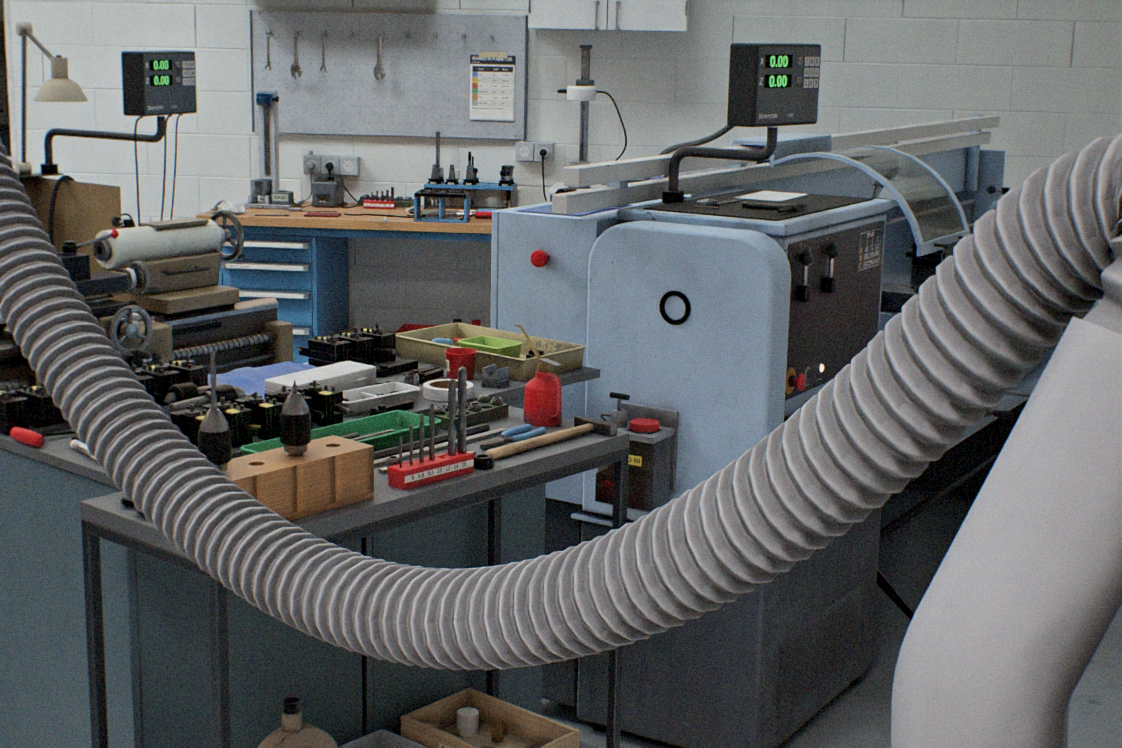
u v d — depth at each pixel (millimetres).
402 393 3282
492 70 7420
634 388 3795
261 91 7384
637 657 3958
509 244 3937
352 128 7547
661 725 3955
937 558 5484
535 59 7422
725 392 3669
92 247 5074
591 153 7486
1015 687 615
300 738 2760
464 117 7481
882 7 7215
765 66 3701
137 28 7584
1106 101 7199
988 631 617
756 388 3626
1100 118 7216
